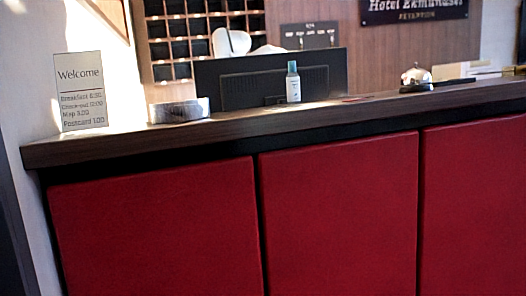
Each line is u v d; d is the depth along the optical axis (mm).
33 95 714
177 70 2814
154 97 2816
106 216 714
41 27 803
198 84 1073
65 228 698
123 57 1970
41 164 637
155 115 764
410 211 906
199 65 1063
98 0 1413
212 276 799
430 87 872
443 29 3365
